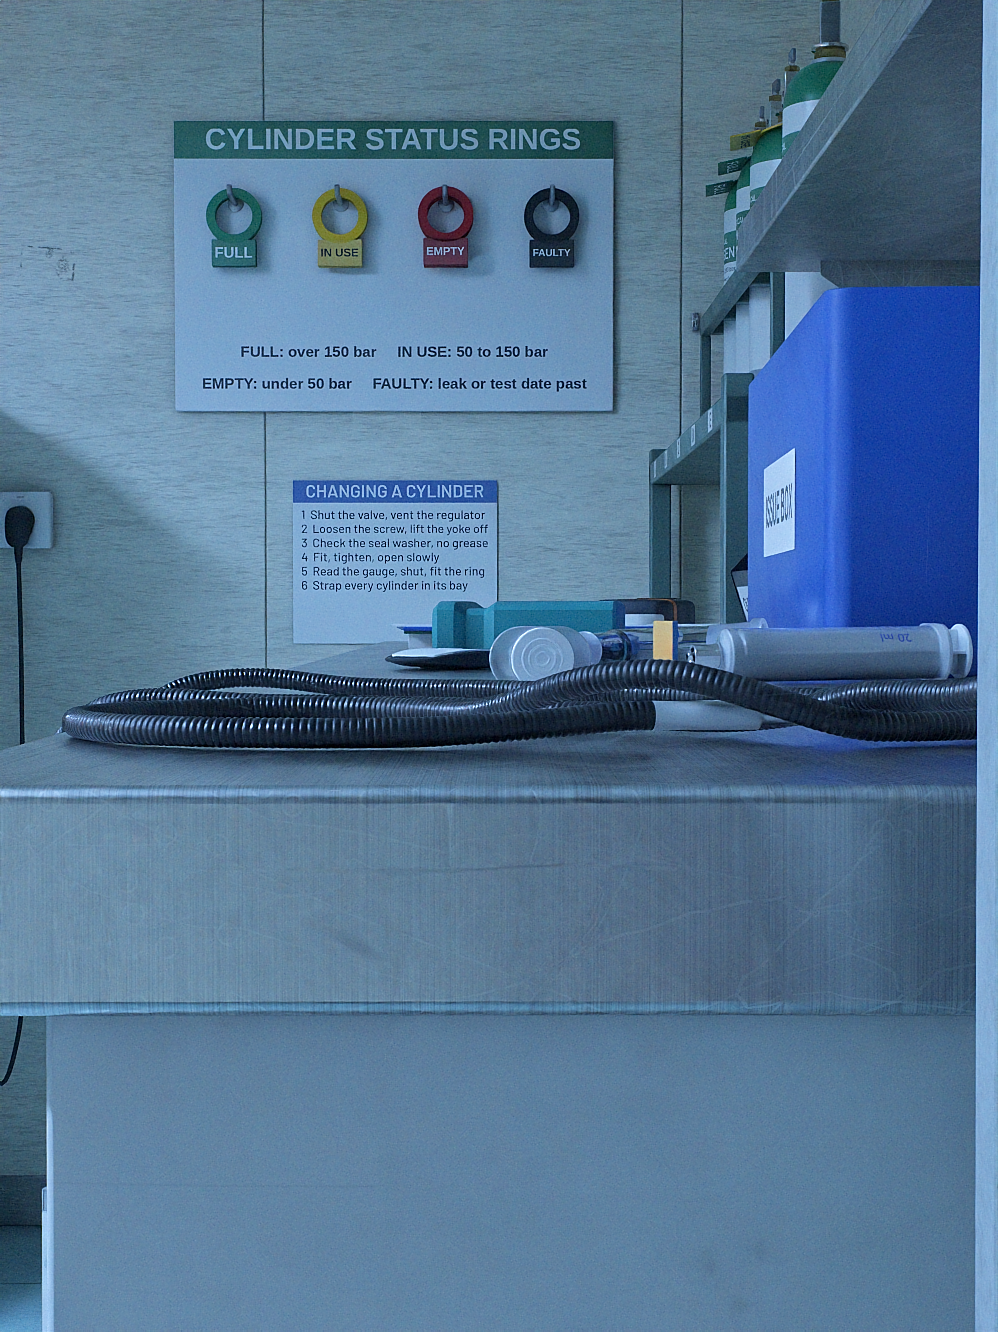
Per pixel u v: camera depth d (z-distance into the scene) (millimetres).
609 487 3015
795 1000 353
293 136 2988
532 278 2994
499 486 3015
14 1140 3042
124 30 2996
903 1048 363
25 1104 3040
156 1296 364
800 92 2221
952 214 1617
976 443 892
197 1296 364
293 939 353
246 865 352
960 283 1829
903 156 1410
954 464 892
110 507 3015
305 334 2996
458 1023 363
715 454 2386
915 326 891
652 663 456
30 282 3006
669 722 454
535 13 2996
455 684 669
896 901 352
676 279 3007
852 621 896
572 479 3015
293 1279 364
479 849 352
